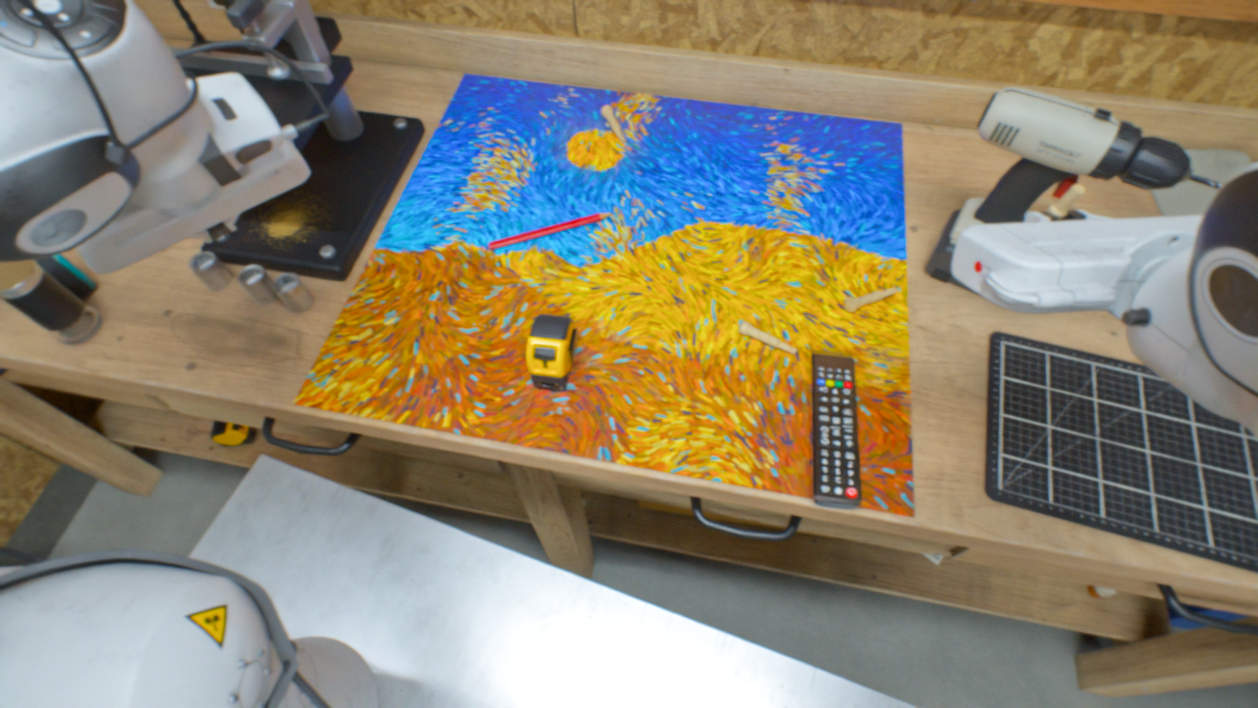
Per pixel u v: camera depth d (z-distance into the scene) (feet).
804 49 3.097
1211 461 2.279
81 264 2.857
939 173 3.057
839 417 2.316
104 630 0.848
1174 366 1.147
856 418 2.321
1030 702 4.488
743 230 2.884
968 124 3.191
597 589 2.059
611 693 1.906
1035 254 1.315
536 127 3.265
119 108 1.303
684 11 3.057
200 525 5.243
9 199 1.220
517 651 1.969
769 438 2.360
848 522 2.296
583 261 2.807
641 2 3.061
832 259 2.789
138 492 5.264
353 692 1.816
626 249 2.838
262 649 0.976
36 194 1.245
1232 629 2.349
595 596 2.048
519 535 5.155
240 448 4.842
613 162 3.124
